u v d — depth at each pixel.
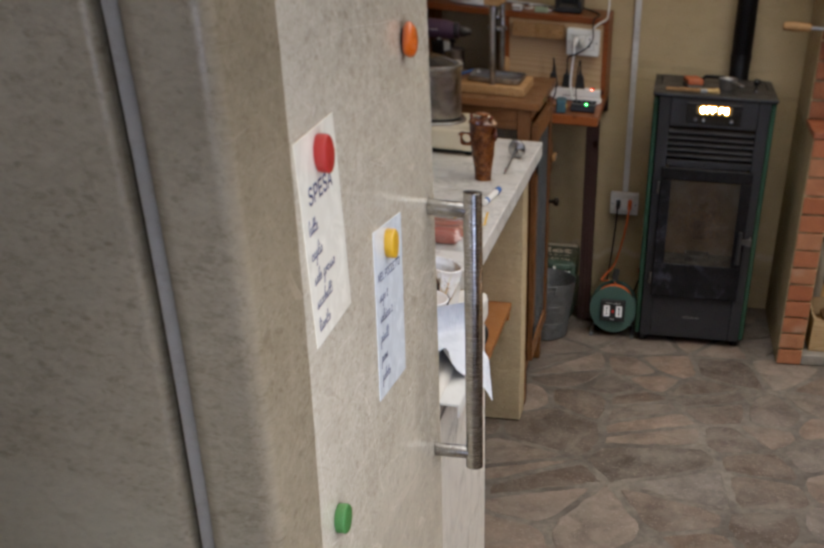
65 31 0.624
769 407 3.913
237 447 0.751
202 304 0.699
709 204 4.335
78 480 0.772
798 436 3.714
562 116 3.838
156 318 0.713
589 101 3.947
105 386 0.733
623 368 4.155
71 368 0.728
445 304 1.915
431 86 3.012
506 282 3.427
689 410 3.845
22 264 0.694
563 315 4.326
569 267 4.497
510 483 3.273
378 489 1.076
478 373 1.296
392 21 1.005
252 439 0.747
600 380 4.034
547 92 3.475
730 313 4.347
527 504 3.166
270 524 0.784
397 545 1.186
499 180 2.852
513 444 3.511
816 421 3.830
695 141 4.035
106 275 0.693
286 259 0.759
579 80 4.063
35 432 0.754
